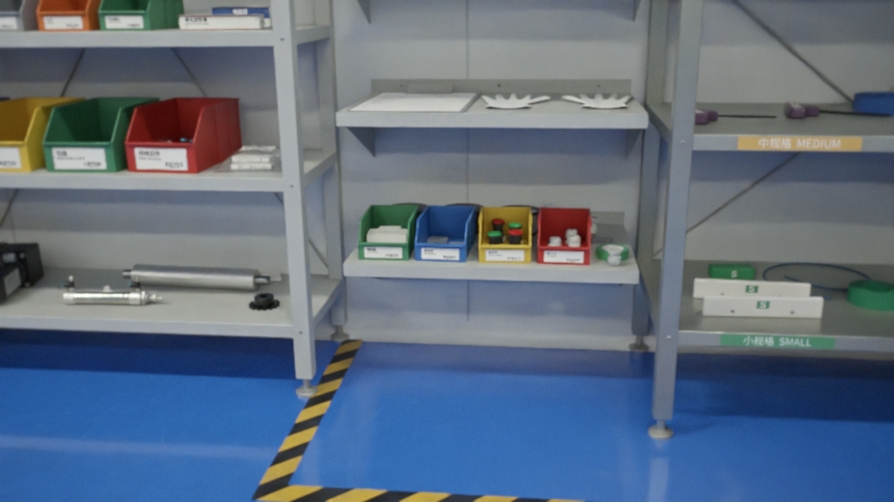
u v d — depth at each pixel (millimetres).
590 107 1634
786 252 1939
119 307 1873
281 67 1604
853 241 1915
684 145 1453
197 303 1892
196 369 1939
